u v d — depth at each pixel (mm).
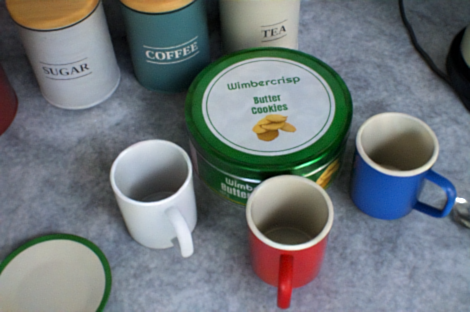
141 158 638
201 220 670
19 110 783
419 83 788
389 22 864
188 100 676
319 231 621
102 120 767
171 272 632
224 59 716
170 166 651
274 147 631
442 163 708
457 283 614
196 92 684
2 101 738
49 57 707
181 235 572
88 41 708
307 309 602
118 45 854
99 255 629
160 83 775
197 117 661
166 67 752
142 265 639
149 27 703
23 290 620
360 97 777
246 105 669
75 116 773
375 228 657
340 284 618
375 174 601
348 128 644
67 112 778
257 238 555
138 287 623
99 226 670
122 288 623
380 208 639
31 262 636
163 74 762
